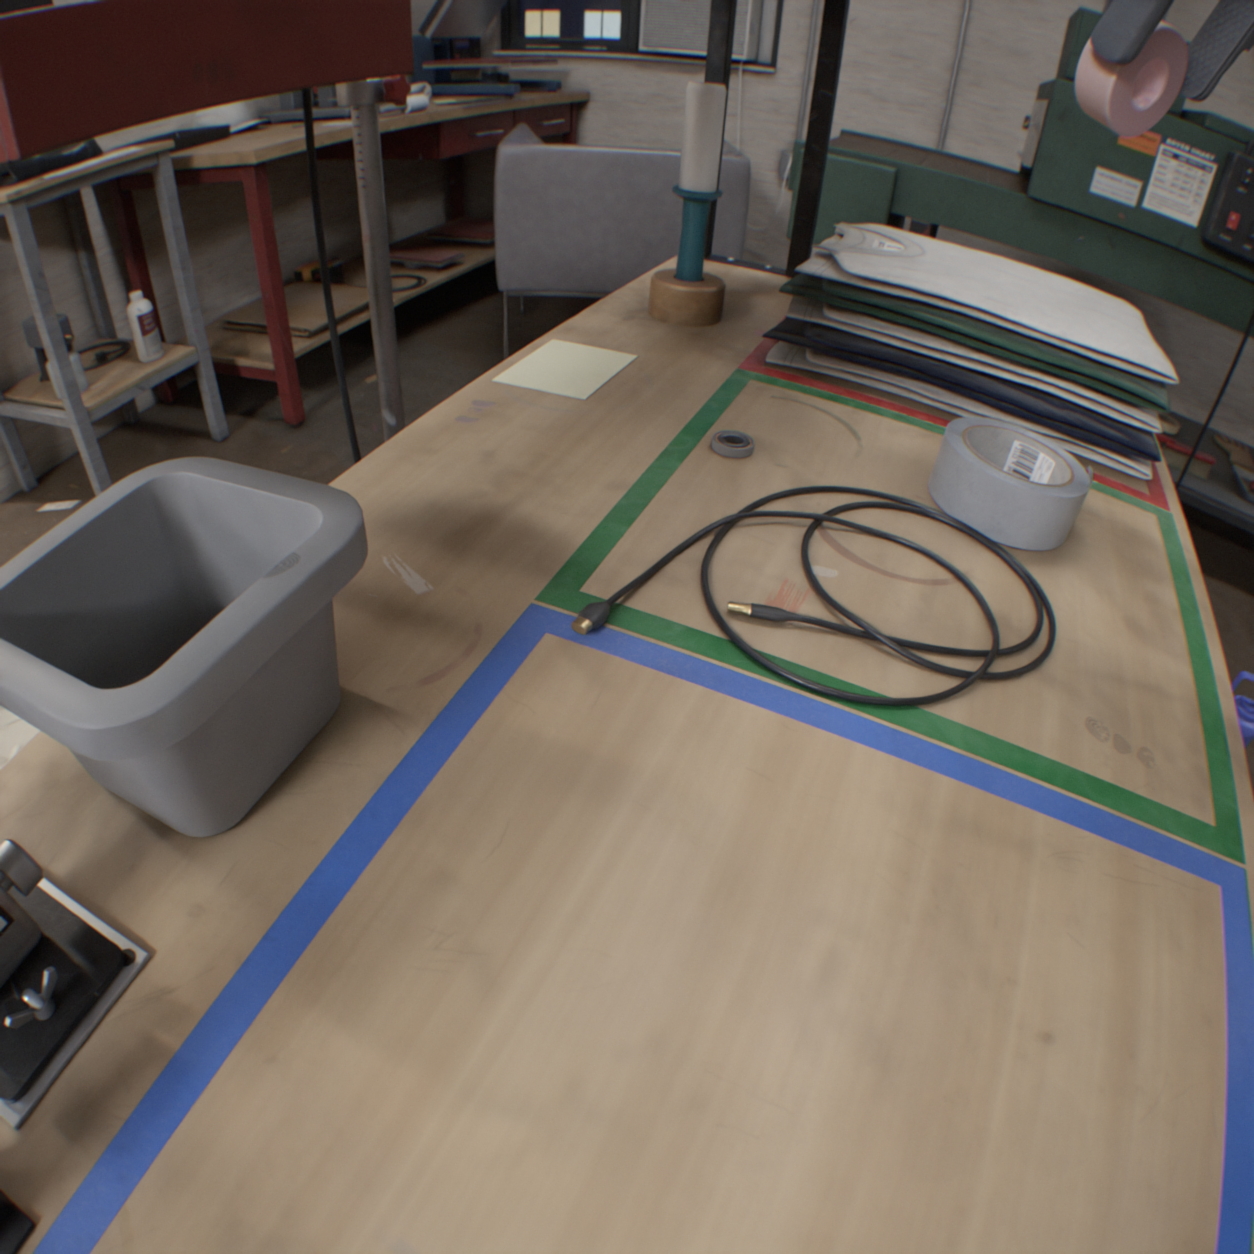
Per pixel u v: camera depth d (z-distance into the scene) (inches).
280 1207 8.80
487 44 101.28
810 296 24.18
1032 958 11.27
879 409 24.06
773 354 26.20
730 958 11.36
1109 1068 9.98
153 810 12.14
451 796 13.20
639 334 27.44
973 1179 9.08
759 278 33.80
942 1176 9.14
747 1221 8.88
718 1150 9.50
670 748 14.00
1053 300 23.15
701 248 26.84
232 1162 9.13
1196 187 45.92
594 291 82.04
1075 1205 8.70
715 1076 10.18
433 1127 9.64
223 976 10.89
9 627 10.96
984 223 58.57
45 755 13.53
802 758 13.92
